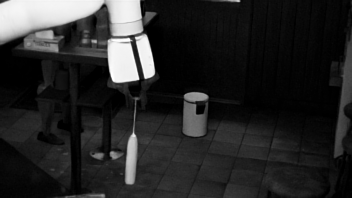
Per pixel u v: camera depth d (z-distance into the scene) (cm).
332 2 549.6
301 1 554.0
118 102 584.1
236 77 590.9
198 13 581.1
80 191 441.2
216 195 450.3
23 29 168.8
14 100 581.0
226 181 467.7
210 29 583.4
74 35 424.2
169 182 463.5
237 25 577.9
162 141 520.2
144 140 520.6
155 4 584.7
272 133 540.6
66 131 530.4
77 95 419.1
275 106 584.1
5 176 365.7
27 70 619.7
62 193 351.9
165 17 587.4
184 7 580.7
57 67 493.1
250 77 581.7
